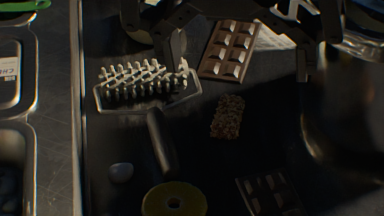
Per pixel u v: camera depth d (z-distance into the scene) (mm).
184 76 1403
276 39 1504
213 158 1339
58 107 1223
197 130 1376
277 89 1428
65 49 1297
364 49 1200
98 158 1344
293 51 1484
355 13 1241
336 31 692
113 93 1402
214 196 1293
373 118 1262
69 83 1252
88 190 1304
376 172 1314
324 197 1287
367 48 1197
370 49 1196
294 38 704
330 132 1315
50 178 1143
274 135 1366
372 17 1239
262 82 1439
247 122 1384
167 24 714
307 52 721
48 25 1331
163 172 1303
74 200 1120
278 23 688
